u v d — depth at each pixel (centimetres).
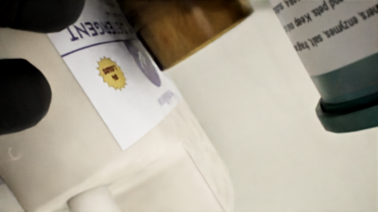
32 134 19.5
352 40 13.4
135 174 24.5
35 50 18.9
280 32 35.8
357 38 13.2
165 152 23.6
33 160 19.9
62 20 8.7
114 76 21.4
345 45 13.6
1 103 8.4
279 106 37.9
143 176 25.9
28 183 20.4
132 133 20.5
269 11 35.5
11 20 8.1
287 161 39.4
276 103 37.9
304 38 14.6
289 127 38.2
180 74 40.4
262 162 40.3
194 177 25.5
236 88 38.8
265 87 37.8
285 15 14.9
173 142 24.1
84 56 20.2
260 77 37.6
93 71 20.3
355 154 36.9
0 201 30.5
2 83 8.4
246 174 41.4
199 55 39.1
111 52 22.5
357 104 14.2
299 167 39.1
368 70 13.5
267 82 37.6
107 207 20.8
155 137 22.1
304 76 36.2
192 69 39.8
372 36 12.9
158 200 26.3
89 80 19.8
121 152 19.8
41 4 8.1
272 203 41.4
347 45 13.6
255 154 40.3
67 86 19.2
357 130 14.1
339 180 38.2
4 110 8.5
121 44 24.5
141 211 26.8
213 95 39.9
